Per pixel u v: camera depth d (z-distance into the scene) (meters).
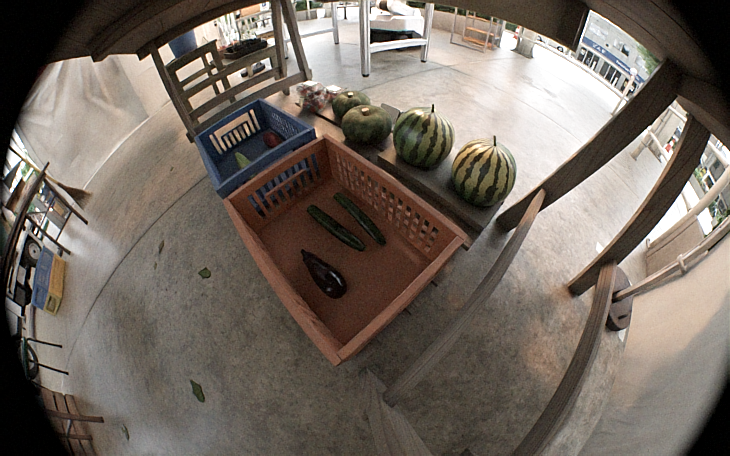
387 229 0.572
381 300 0.482
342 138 0.695
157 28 0.184
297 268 0.516
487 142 0.438
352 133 0.610
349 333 0.444
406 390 0.256
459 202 0.531
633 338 0.298
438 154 0.522
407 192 0.434
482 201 0.483
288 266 0.518
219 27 1.367
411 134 0.498
